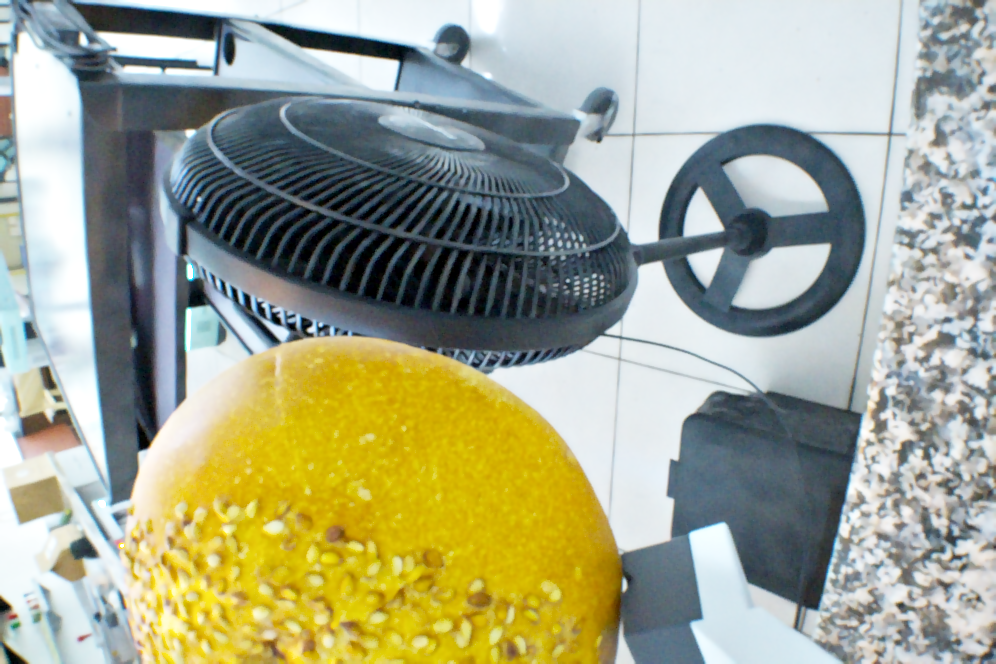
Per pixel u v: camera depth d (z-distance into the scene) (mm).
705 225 1238
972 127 194
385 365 69
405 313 332
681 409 1364
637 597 70
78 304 796
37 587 2738
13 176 5498
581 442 1590
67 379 1002
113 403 823
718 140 1161
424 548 59
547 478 67
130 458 896
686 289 1270
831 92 1019
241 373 71
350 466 62
